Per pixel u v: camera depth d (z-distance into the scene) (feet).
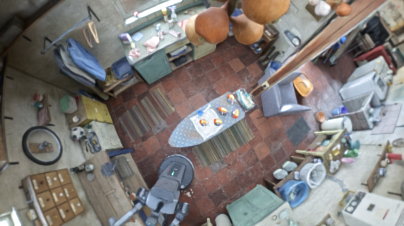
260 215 4.462
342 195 3.561
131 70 6.758
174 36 5.689
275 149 7.455
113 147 6.335
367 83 5.742
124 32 5.573
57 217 2.353
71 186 3.446
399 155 2.285
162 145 7.545
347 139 5.095
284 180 5.693
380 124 4.415
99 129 5.937
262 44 7.999
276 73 3.935
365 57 7.584
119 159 6.193
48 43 3.556
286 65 3.382
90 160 4.584
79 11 3.464
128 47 5.582
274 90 5.798
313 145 6.768
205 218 6.609
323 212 3.604
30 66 3.620
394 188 1.905
